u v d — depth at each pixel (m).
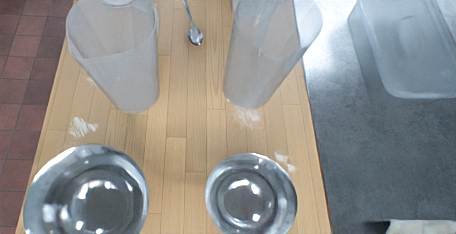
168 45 0.574
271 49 0.573
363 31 0.593
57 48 1.640
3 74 1.564
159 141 0.490
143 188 0.373
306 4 0.623
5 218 1.261
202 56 0.564
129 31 0.587
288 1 0.627
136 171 0.380
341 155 0.483
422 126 0.507
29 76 1.561
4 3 1.769
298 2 0.626
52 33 1.684
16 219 1.259
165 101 0.521
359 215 0.444
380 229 0.436
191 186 0.459
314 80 0.544
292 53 0.570
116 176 0.440
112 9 0.611
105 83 0.536
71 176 0.414
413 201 0.454
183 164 0.474
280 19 0.606
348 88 0.538
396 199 0.455
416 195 0.458
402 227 0.425
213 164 0.474
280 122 0.507
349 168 0.474
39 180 0.368
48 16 1.736
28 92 1.520
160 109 0.515
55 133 0.494
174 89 0.532
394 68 0.556
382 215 0.444
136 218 0.405
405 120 0.511
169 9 0.613
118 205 0.444
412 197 0.456
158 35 0.584
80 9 0.610
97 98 0.522
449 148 0.491
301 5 0.622
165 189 0.457
